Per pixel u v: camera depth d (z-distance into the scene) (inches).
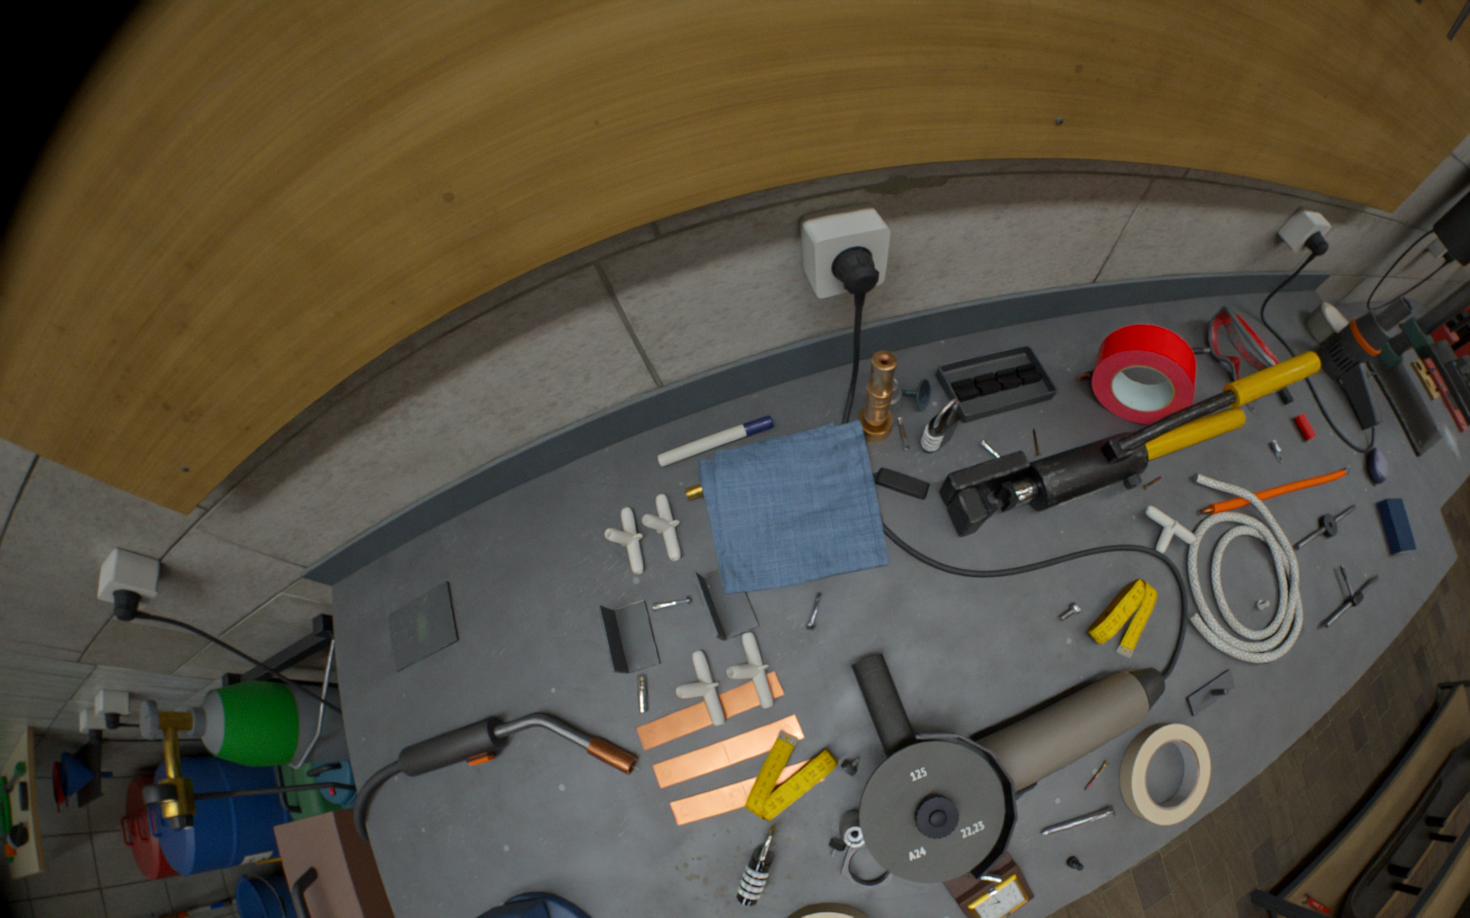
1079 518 20.77
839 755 18.03
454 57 4.40
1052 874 16.93
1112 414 22.30
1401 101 7.67
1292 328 25.64
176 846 17.51
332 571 17.67
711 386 20.10
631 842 16.78
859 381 22.11
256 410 7.87
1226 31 6.93
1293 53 7.13
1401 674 53.98
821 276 14.86
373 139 4.81
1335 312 24.53
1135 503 21.10
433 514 18.74
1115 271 21.47
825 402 21.76
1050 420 22.00
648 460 20.81
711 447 20.70
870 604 19.52
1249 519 20.42
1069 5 6.77
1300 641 19.65
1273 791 49.56
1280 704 18.81
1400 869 38.00
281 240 5.06
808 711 18.42
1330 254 23.02
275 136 3.24
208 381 5.97
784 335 19.47
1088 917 45.90
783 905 16.44
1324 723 51.95
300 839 16.31
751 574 19.37
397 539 18.76
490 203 7.85
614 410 18.83
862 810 14.31
